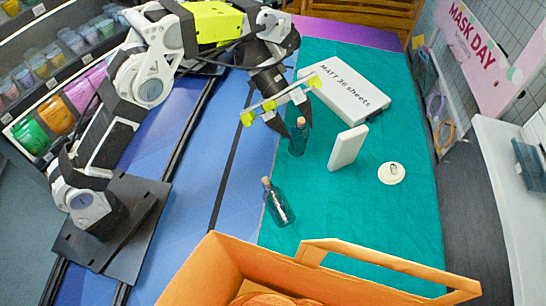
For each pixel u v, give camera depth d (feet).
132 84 0.958
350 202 1.692
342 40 2.861
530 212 1.586
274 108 1.610
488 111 2.508
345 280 0.631
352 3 5.194
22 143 3.012
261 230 1.558
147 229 1.426
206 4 1.108
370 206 1.679
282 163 1.845
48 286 1.162
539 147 1.826
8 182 4.482
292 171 1.812
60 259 1.275
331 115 2.136
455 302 0.502
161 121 2.025
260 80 1.479
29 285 3.351
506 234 1.549
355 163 1.872
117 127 1.015
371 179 1.801
